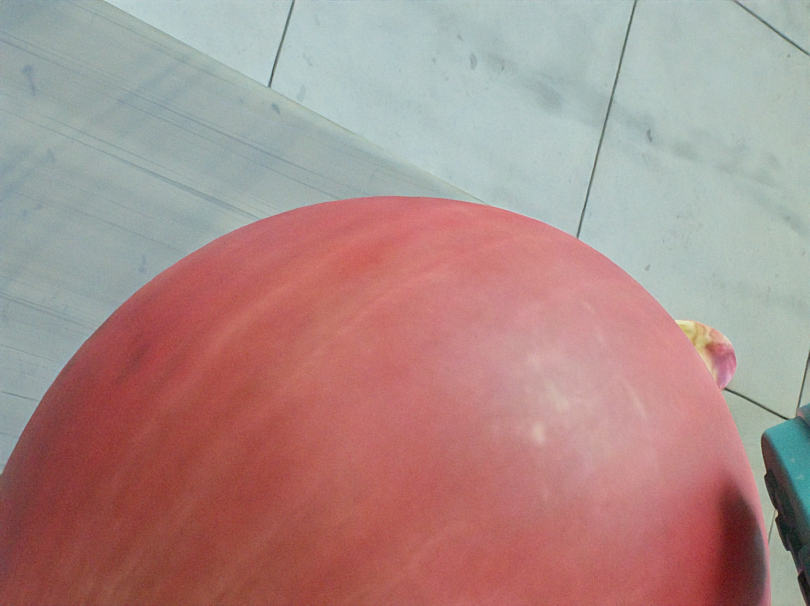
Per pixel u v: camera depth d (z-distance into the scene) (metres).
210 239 0.280
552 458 0.088
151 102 0.273
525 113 1.367
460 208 0.108
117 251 0.270
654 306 0.110
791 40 1.574
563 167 1.393
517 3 1.360
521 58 1.363
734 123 1.524
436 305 0.093
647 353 0.100
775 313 1.562
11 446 0.259
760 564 0.102
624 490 0.090
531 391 0.090
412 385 0.088
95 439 0.092
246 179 0.285
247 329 0.092
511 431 0.088
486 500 0.084
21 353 0.260
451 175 1.319
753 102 1.540
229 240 0.106
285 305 0.093
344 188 0.297
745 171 1.534
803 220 1.586
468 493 0.084
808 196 1.590
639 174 1.449
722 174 1.515
